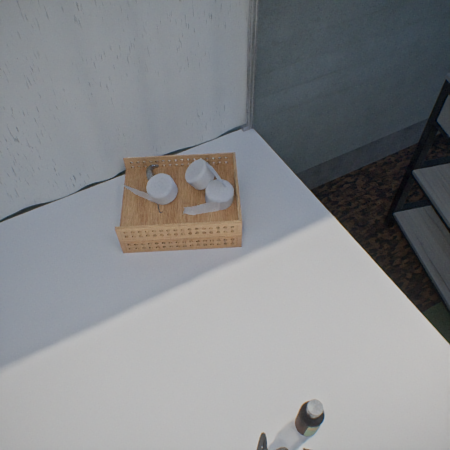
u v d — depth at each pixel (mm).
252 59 1286
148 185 1185
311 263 1166
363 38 1853
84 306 1109
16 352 1040
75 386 988
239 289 1126
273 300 1104
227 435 918
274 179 1353
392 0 1778
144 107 1255
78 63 1068
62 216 1288
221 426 929
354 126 2286
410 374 982
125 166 1293
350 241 1206
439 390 959
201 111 1364
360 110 2210
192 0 1095
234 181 1261
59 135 1186
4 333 1070
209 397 965
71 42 1024
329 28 1731
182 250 1203
